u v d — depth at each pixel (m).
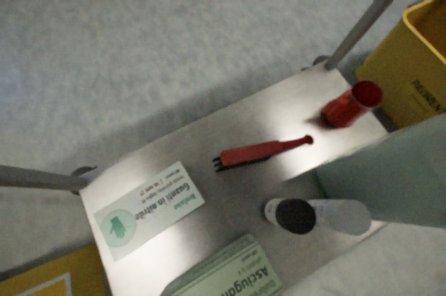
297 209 0.330
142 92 0.754
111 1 0.880
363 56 0.810
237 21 0.855
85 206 0.480
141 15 0.859
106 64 0.787
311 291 0.577
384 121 0.730
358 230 0.321
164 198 0.427
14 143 0.693
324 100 0.567
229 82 0.770
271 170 0.509
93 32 0.831
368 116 0.554
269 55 0.807
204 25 0.847
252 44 0.822
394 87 0.657
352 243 0.462
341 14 0.872
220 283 0.347
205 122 0.544
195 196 0.429
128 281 0.436
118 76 0.772
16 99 0.740
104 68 0.782
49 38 0.820
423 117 0.620
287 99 0.566
